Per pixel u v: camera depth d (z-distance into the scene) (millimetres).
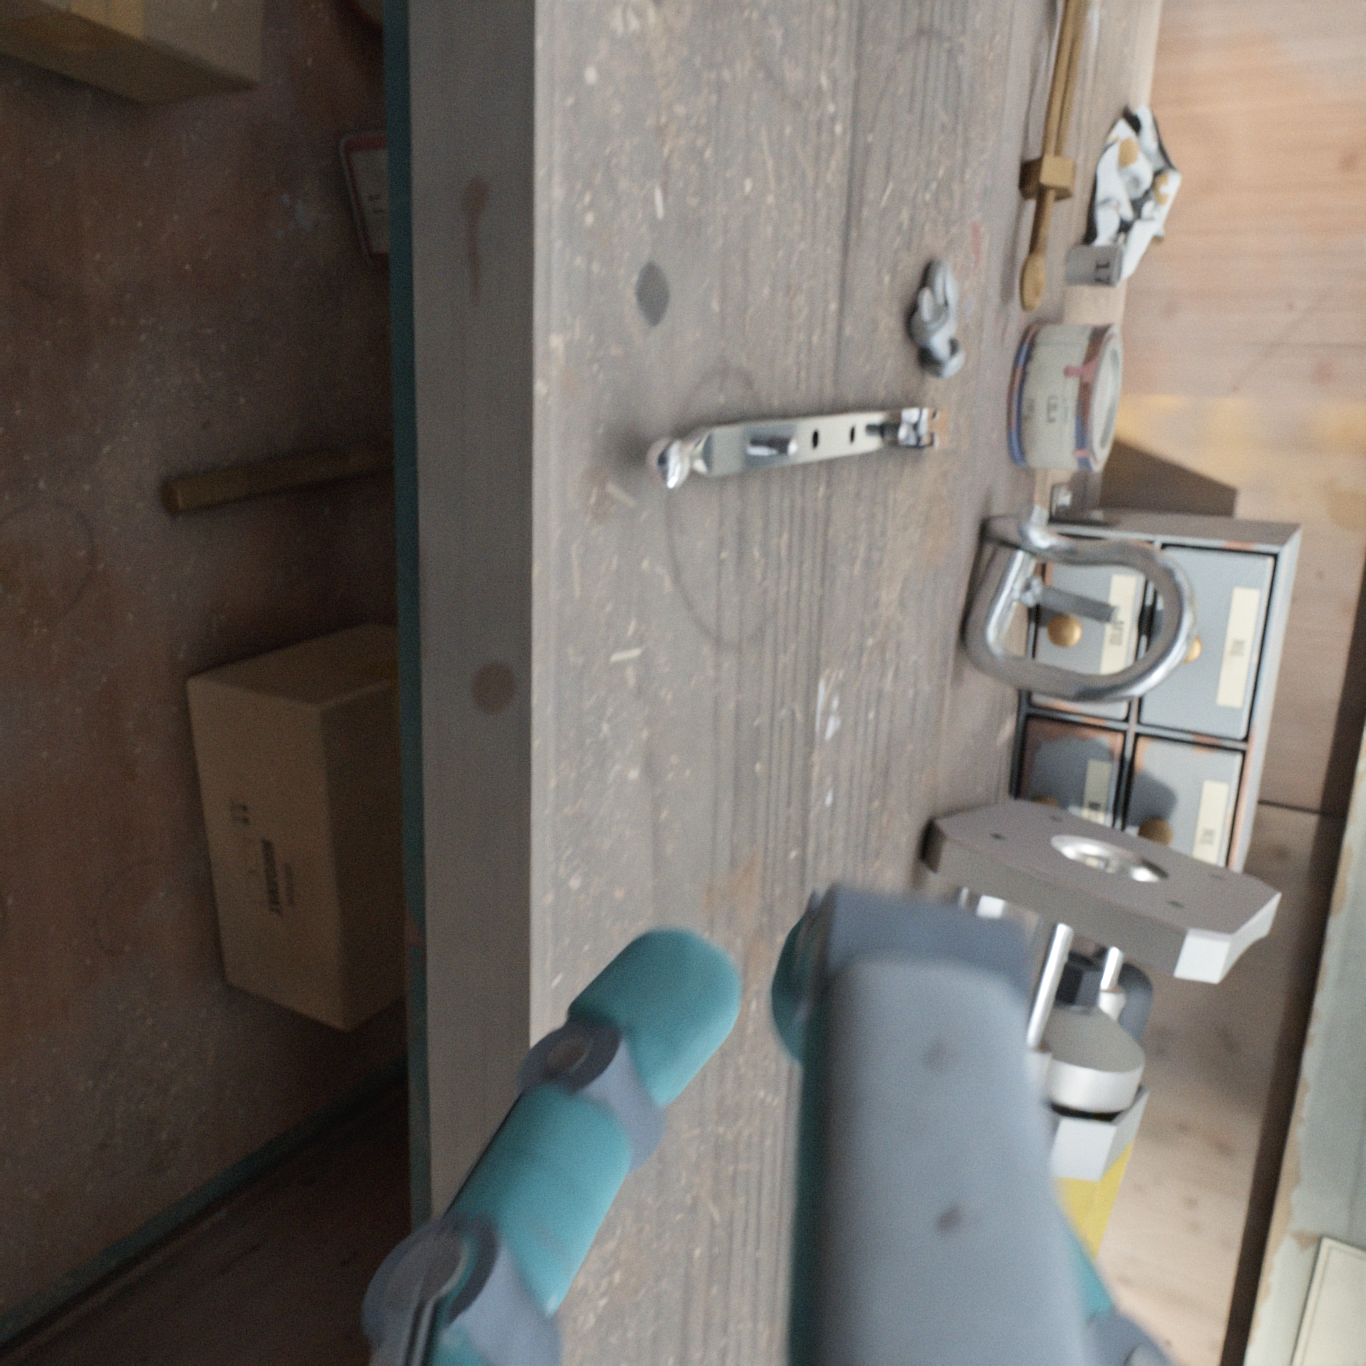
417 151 289
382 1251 1084
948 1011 92
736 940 436
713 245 343
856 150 421
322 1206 1140
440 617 315
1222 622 705
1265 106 845
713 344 352
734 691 402
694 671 374
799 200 387
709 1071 433
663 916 381
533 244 277
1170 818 743
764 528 402
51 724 889
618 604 328
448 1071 349
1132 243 762
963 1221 73
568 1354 371
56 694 888
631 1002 164
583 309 293
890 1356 66
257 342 997
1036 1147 81
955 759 668
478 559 305
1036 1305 69
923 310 476
